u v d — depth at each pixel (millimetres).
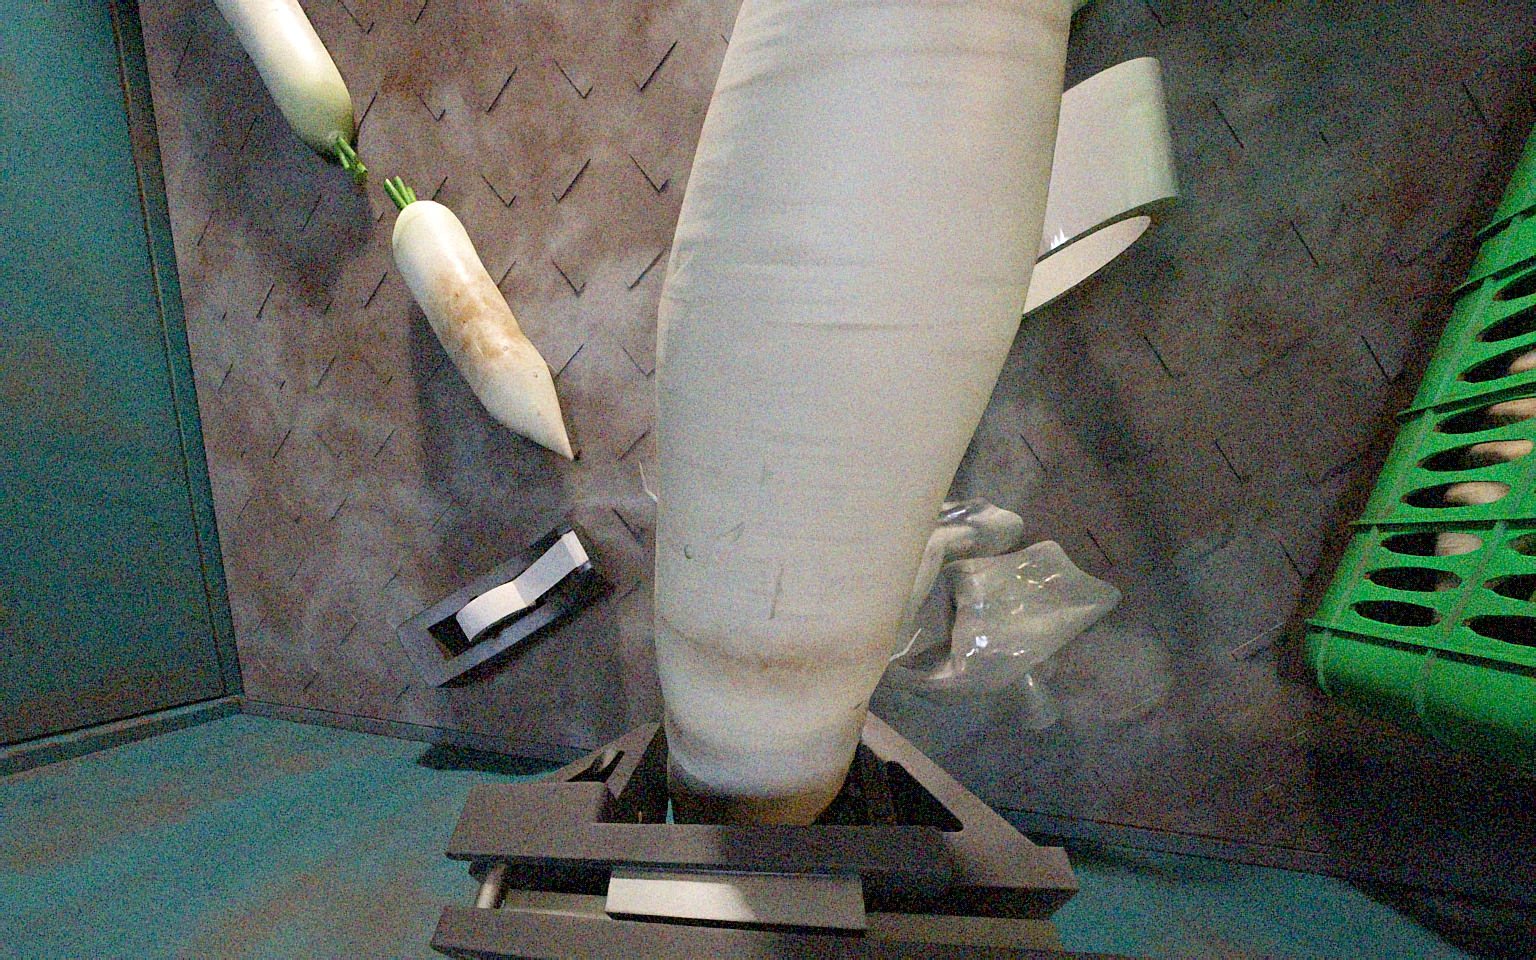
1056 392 267
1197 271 239
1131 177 174
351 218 327
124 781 319
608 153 284
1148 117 171
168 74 327
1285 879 290
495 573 335
